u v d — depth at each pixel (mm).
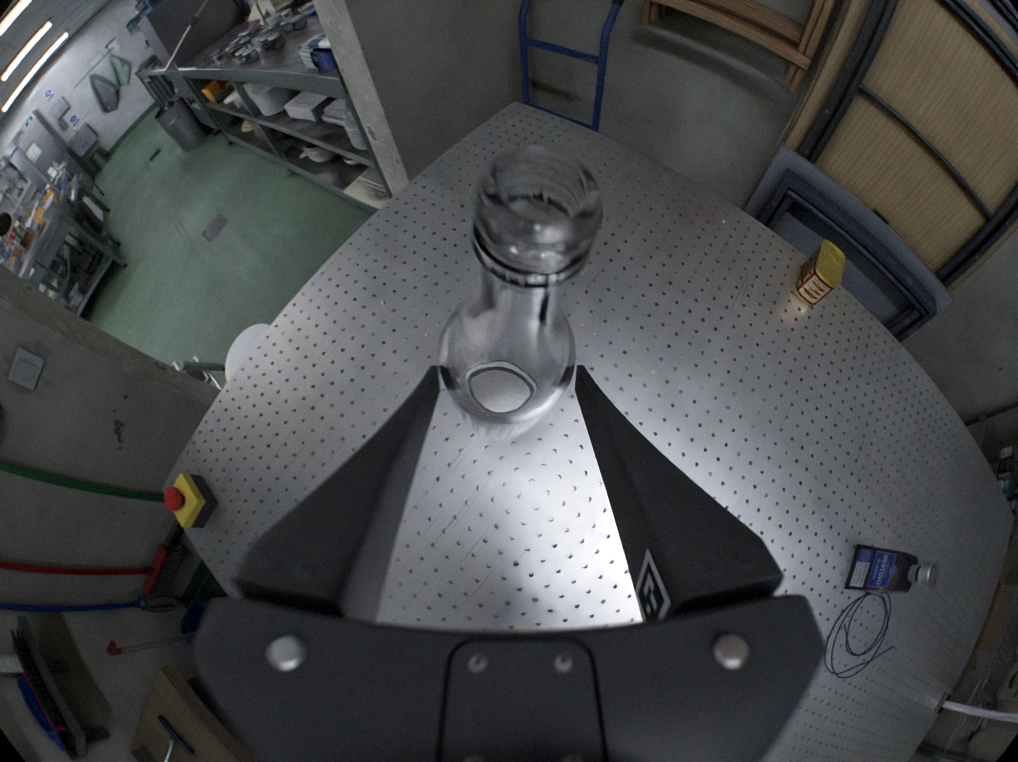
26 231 1025
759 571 61
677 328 558
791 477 471
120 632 659
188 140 2283
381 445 110
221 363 1597
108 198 2510
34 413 374
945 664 252
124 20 1595
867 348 524
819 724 309
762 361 532
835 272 489
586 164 677
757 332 548
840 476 461
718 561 65
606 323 567
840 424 487
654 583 72
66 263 1979
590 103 1261
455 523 489
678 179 658
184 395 843
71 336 450
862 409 490
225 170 2148
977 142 246
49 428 427
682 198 641
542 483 500
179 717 355
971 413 810
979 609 268
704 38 750
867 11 265
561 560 465
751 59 712
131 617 773
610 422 124
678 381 532
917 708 231
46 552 416
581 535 474
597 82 939
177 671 433
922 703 231
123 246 2080
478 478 507
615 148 691
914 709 234
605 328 564
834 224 698
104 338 596
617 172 667
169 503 432
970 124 235
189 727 349
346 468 98
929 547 381
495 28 951
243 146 2117
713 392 523
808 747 292
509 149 702
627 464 102
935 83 255
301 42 1034
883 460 457
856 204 645
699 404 519
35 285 1166
